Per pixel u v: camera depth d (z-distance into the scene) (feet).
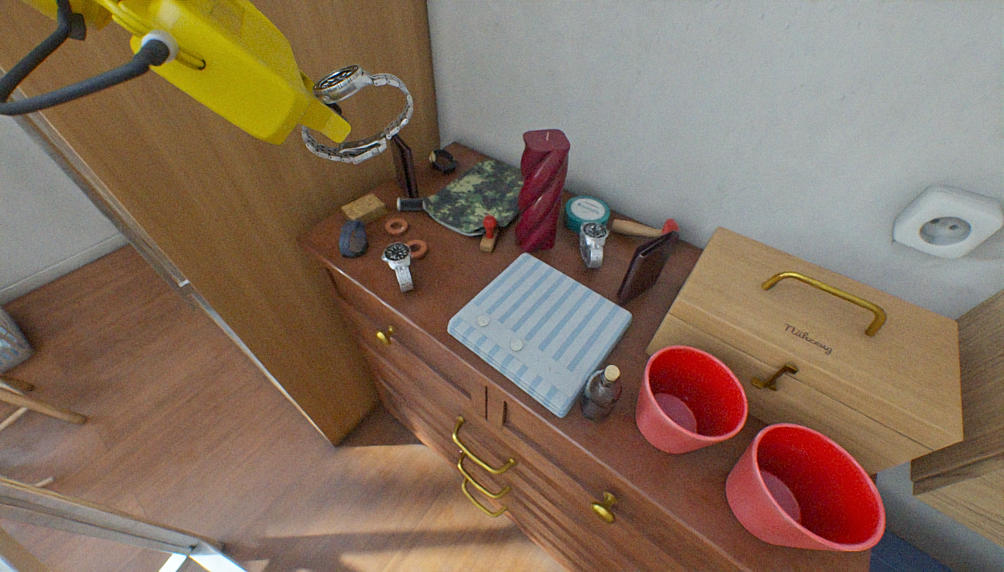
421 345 2.237
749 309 1.482
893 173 1.589
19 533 3.643
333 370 3.532
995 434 1.281
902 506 2.513
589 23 1.980
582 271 2.178
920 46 1.350
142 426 4.318
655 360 1.475
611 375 1.391
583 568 2.857
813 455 1.317
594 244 2.064
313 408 3.557
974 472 1.284
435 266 2.193
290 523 3.717
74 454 4.115
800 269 1.626
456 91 2.816
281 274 2.595
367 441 4.233
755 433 1.585
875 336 1.406
